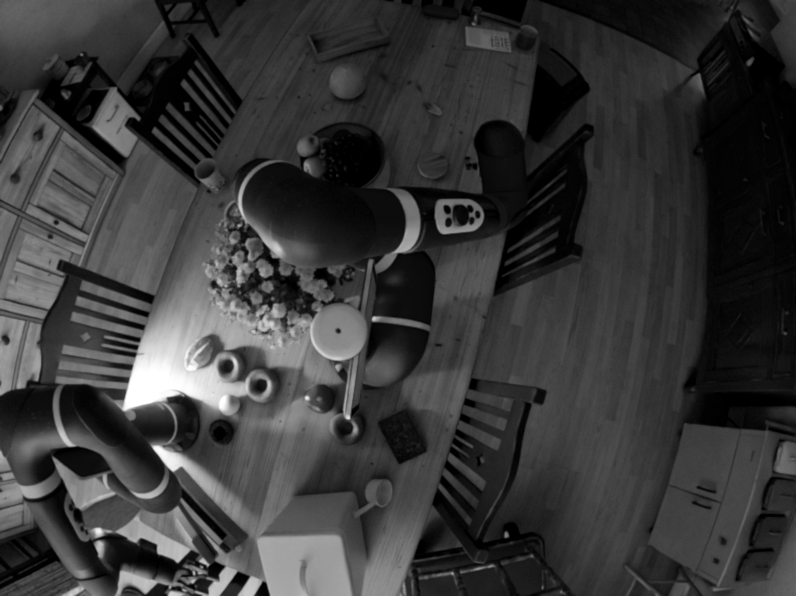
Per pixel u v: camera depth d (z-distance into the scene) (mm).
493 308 1933
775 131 1232
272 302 920
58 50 1468
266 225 420
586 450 1802
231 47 2278
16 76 1263
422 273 798
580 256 837
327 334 546
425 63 1326
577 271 1957
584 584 1667
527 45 1291
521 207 650
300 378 1141
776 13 2590
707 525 1232
